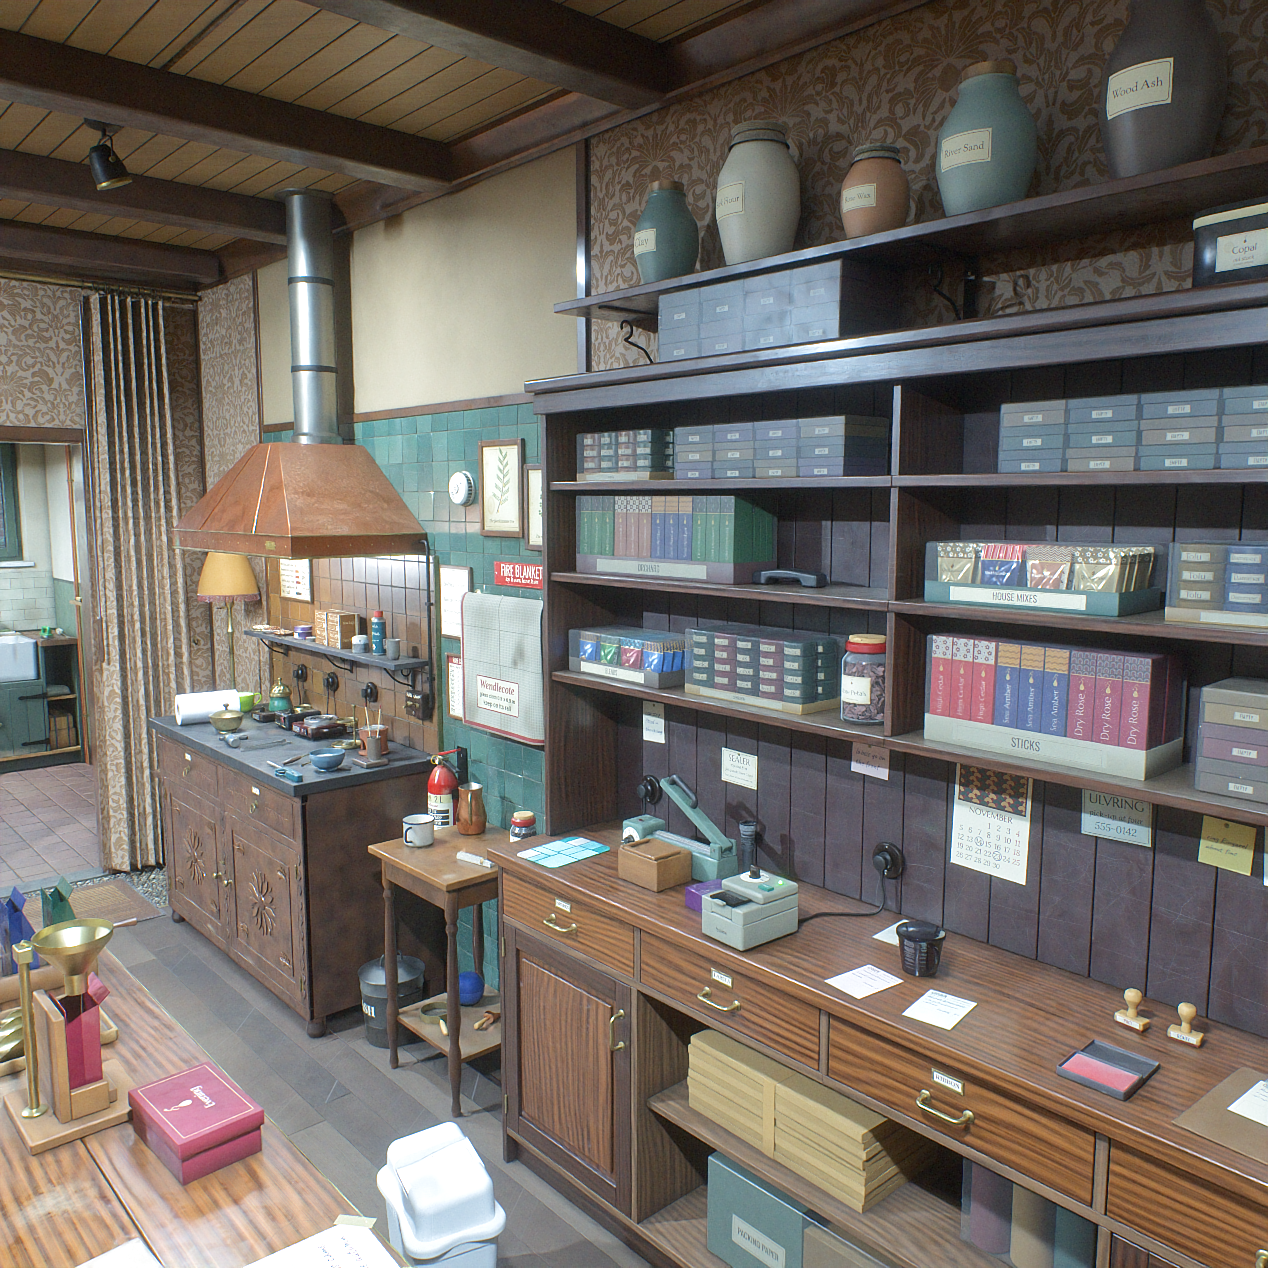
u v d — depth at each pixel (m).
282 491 3.643
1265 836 1.803
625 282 2.904
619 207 2.903
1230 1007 1.870
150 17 2.481
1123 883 1.994
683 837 2.706
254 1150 1.475
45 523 7.658
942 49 2.150
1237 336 1.537
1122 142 1.712
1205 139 1.678
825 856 2.524
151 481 5.056
